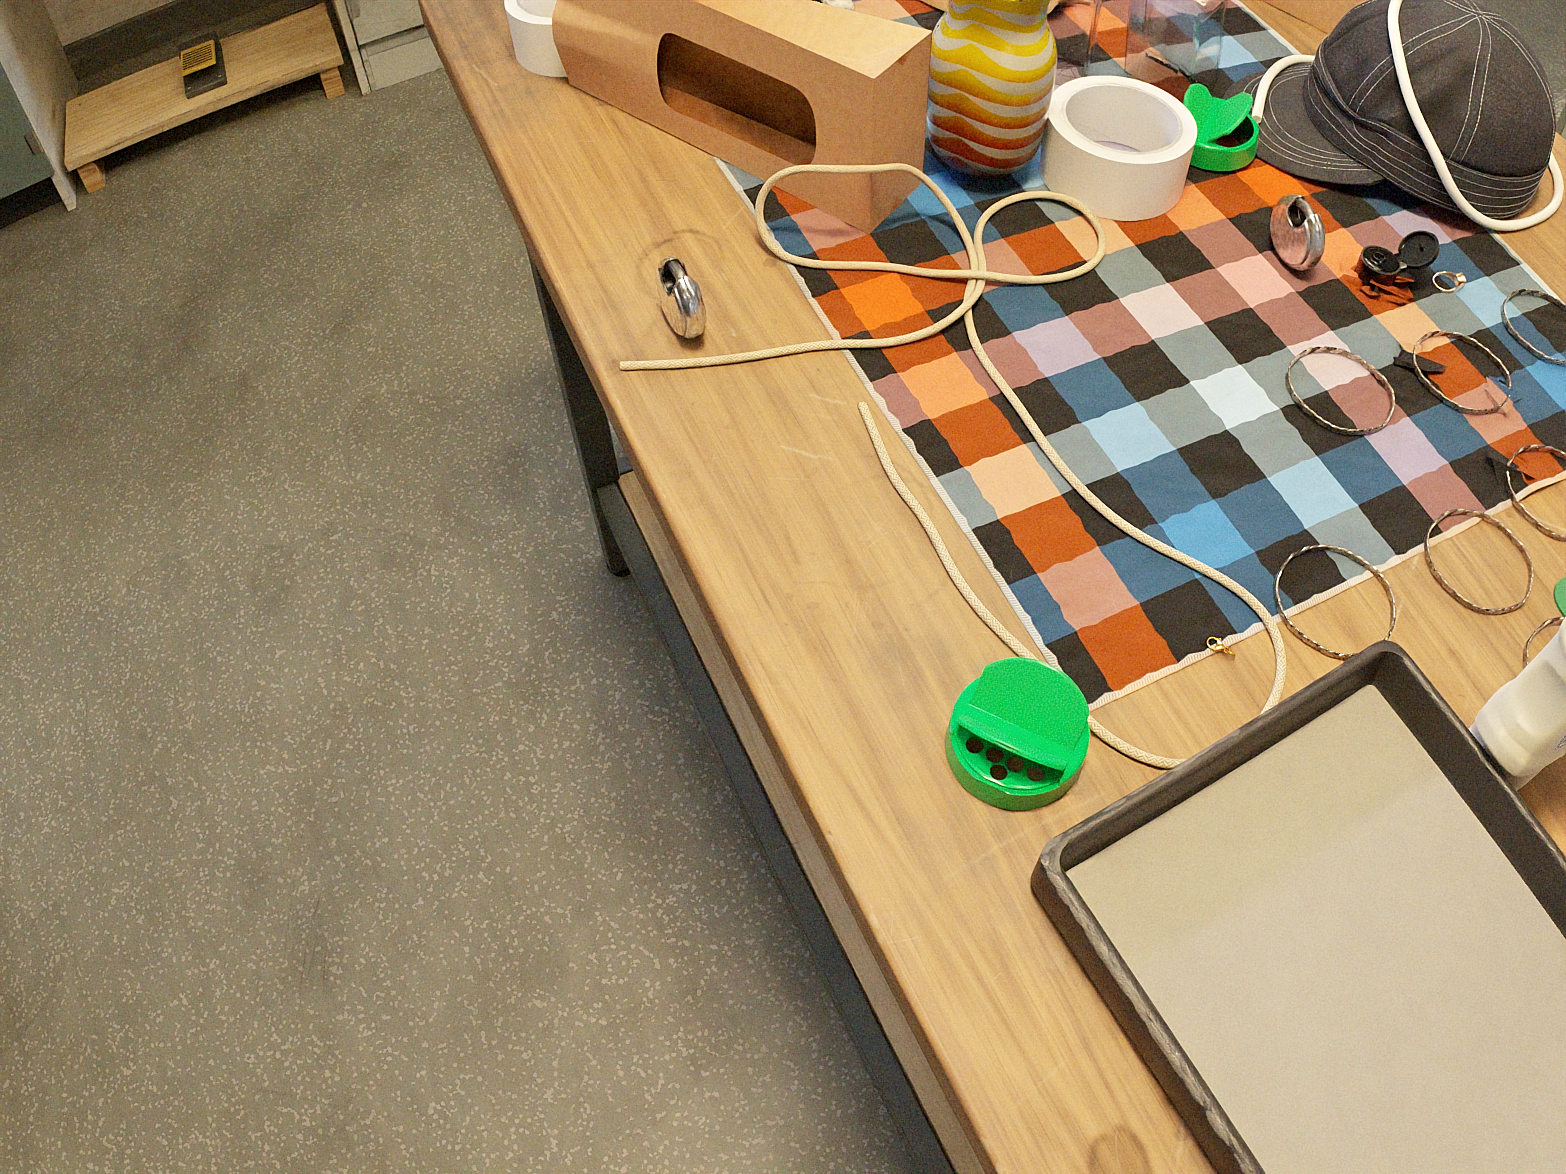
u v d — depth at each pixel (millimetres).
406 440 1799
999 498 652
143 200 2160
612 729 1540
